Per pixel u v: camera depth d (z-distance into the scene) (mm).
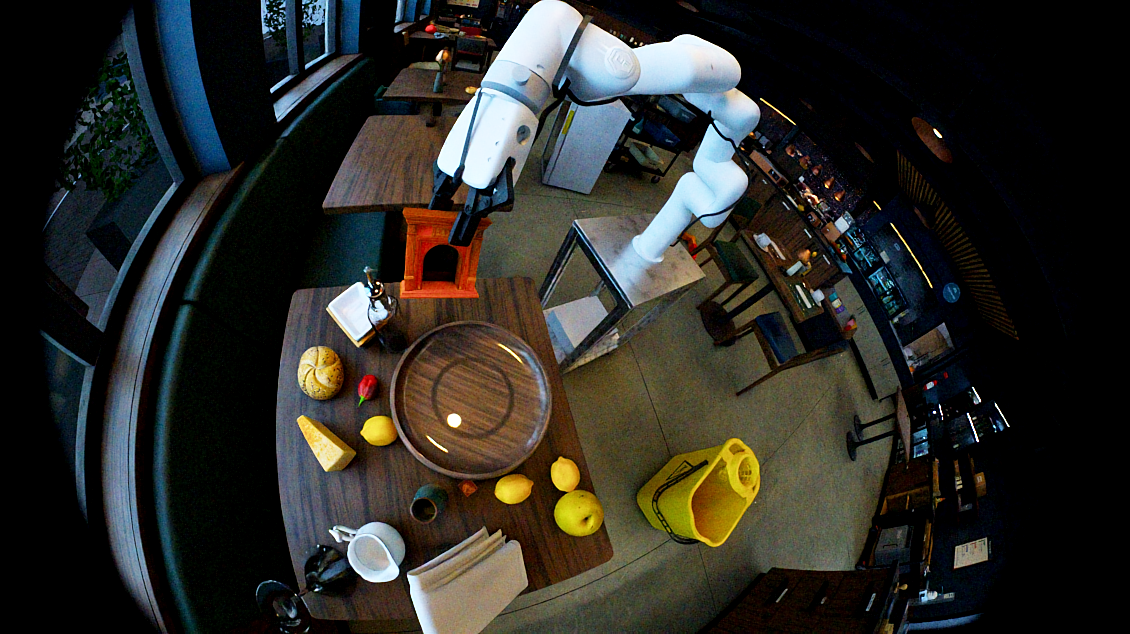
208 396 264
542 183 2276
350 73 954
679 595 874
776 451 1588
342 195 637
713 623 755
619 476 1196
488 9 4681
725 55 283
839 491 1566
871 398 2891
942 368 1874
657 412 1464
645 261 866
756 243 1490
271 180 527
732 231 3316
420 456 357
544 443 502
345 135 1031
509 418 463
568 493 430
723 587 924
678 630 739
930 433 1775
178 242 245
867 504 1588
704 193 641
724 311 2185
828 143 3136
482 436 430
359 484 340
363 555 258
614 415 1372
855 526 1368
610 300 1798
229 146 352
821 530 1272
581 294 1740
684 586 909
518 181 2180
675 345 1788
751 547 1106
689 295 2141
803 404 1998
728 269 1798
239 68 263
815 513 1359
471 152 253
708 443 1453
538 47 207
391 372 470
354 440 377
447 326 490
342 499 312
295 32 518
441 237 299
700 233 2848
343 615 184
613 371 1517
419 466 400
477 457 407
